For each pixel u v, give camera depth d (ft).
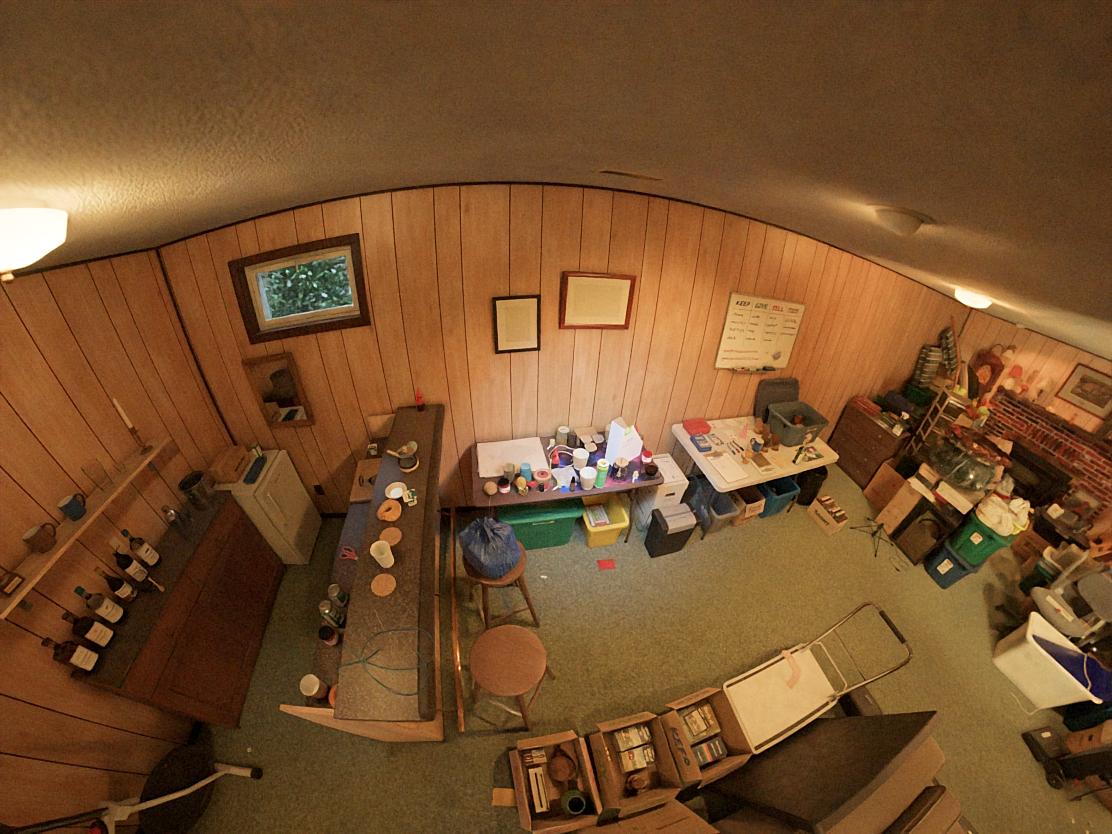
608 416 8.142
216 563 4.257
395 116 1.339
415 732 3.190
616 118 1.488
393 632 3.037
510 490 6.522
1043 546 4.846
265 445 6.667
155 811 1.485
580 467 6.992
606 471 6.417
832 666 4.772
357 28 0.535
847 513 8.583
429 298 5.816
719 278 6.569
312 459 7.186
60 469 2.113
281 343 5.517
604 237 5.751
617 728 4.157
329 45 0.580
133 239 2.381
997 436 8.227
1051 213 0.556
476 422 7.536
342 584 4.071
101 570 2.323
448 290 5.811
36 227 0.616
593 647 5.948
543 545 8.037
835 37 0.407
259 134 1.082
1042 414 6.269
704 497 8.441
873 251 4.618
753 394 8.744
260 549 5.745
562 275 6.058
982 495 5.255
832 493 9.440
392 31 0.586
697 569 7.488
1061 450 5.548
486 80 1.023
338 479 7.674
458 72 0.925
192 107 0.626
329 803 2.898
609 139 1.978
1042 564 4.176
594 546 8.094
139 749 2.013
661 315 6.879
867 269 6.940
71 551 2.089
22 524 1.533
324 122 1.193
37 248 0.678
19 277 1.482
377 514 4.373
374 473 6.034
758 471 7.027
